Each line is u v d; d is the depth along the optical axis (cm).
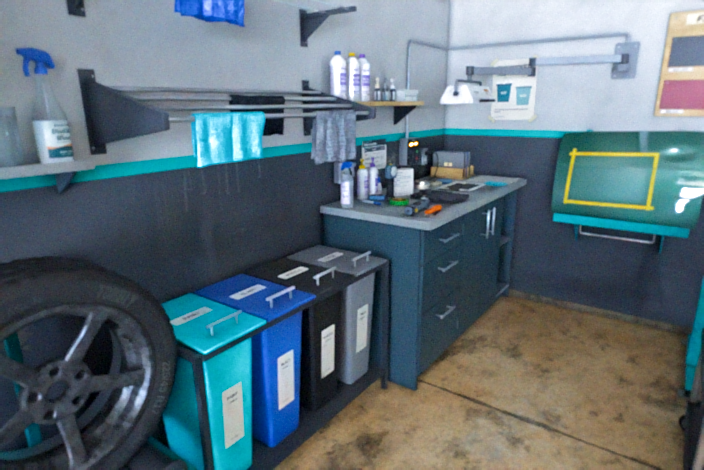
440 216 218.6
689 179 258.9
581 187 291.1
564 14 288.8
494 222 291.3
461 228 247.9
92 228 151.1
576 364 258.2
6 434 105.5
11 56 126.5
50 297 105.5
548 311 324.0
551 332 294.4
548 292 334.0
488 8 314.4
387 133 287.9
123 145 155.2
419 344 227.8
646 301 298.0
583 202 291.7
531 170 321.8
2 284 101.2
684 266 281.5
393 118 290.9
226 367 151.8
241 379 158.7
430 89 324.7
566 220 295.6
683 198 261.3
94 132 145.5
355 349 218.4
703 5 249.6
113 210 155.8
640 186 272.5
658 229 267.1
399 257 222.9
